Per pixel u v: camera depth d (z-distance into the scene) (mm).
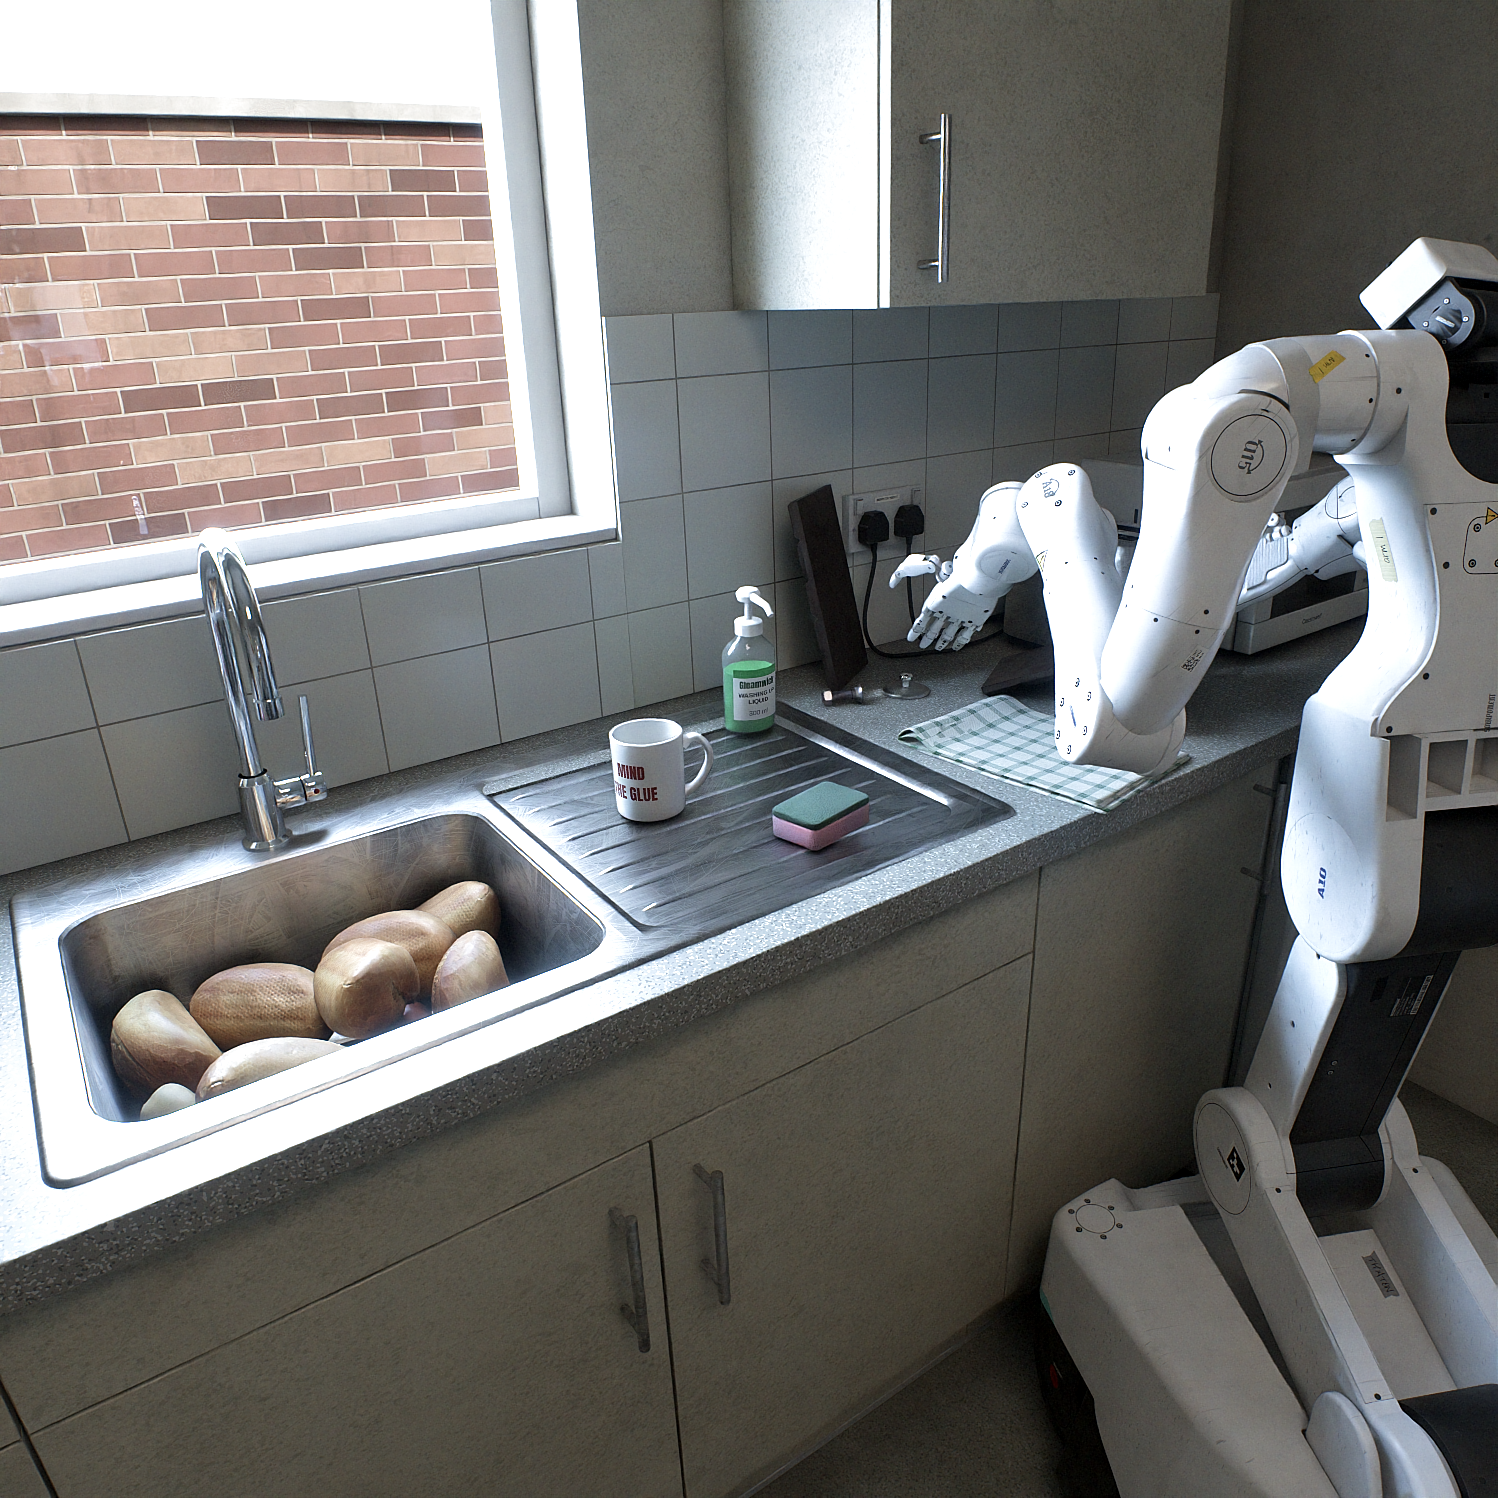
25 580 1199
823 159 1250
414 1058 852
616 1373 1092
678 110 1336
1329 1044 1121
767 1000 1054
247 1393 848
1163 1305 1228
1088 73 1290
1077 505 1146
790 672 1680
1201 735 1397
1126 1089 1529
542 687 1460
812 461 1604
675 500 1492
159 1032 1018
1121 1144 1571
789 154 1295
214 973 1154
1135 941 1419
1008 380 1780
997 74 1214
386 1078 830
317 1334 870
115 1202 717
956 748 1365
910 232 1211
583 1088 954
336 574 1270
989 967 1248
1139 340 1935
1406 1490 954
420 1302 921
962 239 1256
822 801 1187
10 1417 740
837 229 1260
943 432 1733
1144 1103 1574
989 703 1473
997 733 1412
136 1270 764
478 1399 993
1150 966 1462
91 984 1068
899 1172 1269
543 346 1462
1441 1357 1141
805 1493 1414
